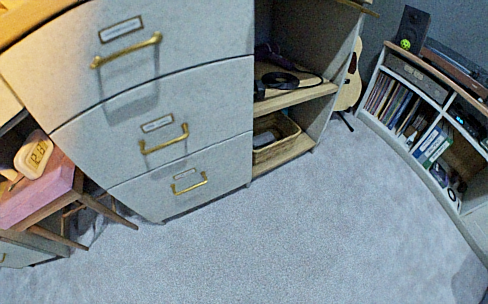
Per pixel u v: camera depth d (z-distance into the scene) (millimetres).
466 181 482
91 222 562
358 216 599
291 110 857
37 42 74
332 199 666
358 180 720
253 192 707
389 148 854
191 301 410
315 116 708
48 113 138
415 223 515
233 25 220
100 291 357
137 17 144
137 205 404
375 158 806
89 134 210
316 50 540
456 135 532
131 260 484
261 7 593
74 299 285
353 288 403
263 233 588
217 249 547
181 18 177
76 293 307
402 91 682
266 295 431
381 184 691
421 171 666
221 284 460
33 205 186
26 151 174
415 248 434
